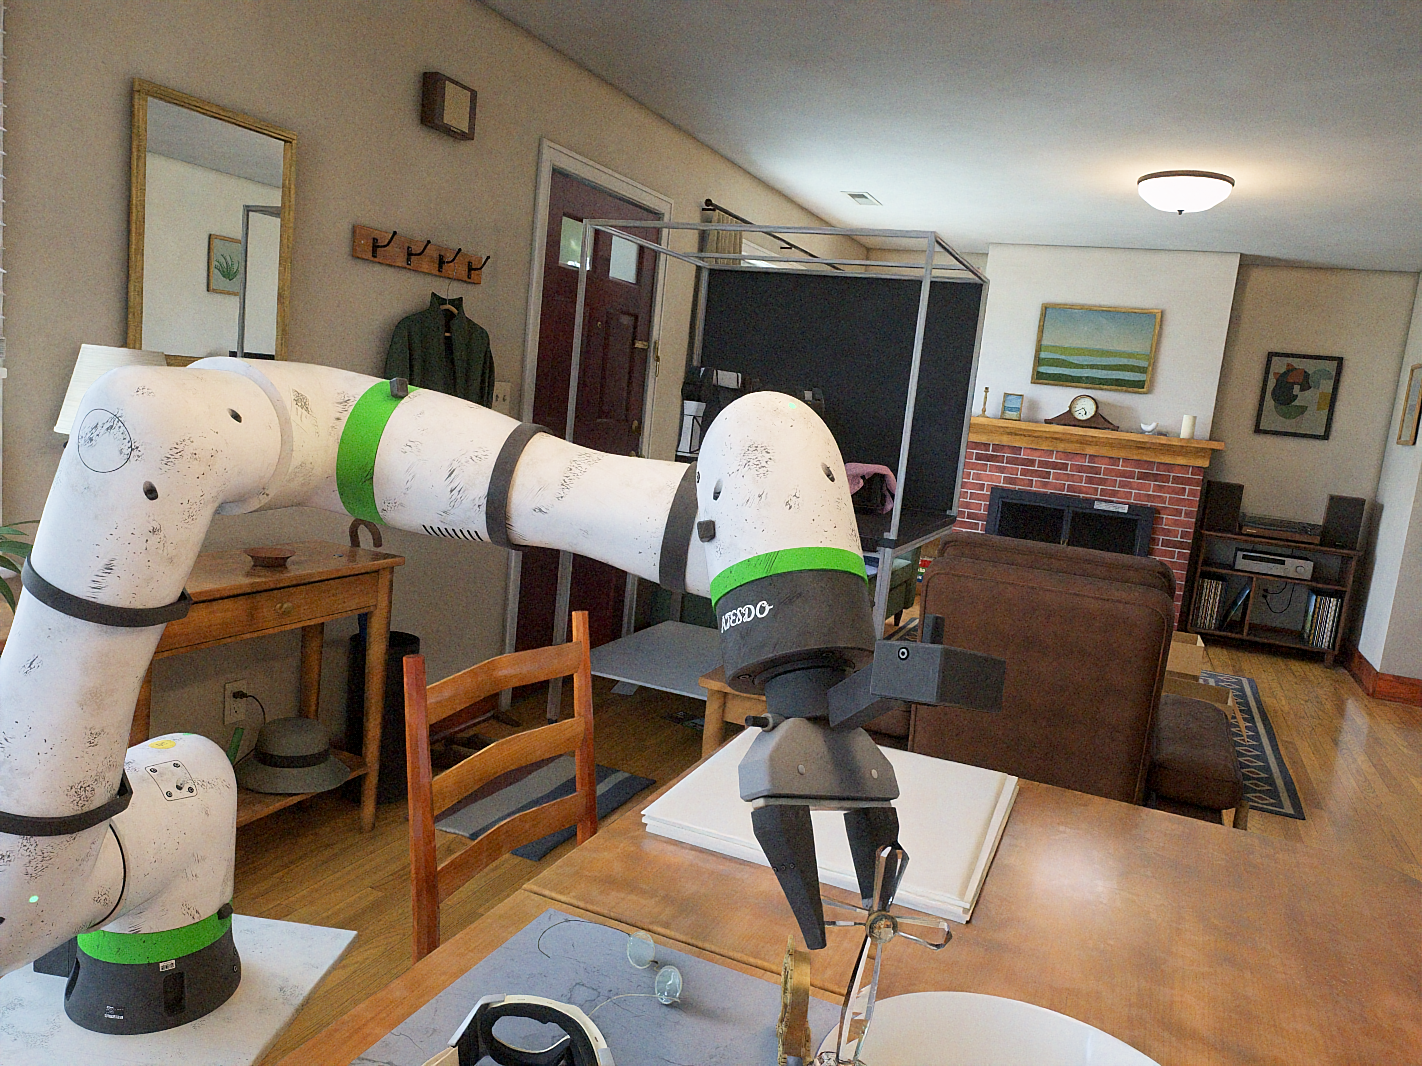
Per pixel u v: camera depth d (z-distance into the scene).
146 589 0.737
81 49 2.150
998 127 4.082
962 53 3.285
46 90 2.099
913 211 6.006
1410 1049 0.993
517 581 3.951
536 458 0.836
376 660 2.787
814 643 0.617
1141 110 3.679
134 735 2.127
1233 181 4.472
